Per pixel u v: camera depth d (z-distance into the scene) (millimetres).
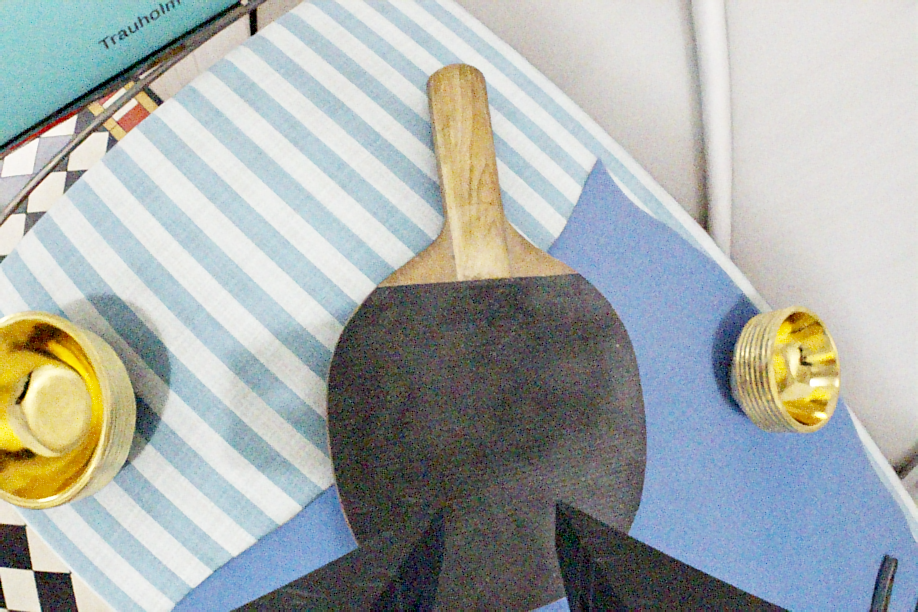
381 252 227
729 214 302
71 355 151
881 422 335
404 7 261
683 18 225
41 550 761
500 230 221
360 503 188
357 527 186
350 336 200
